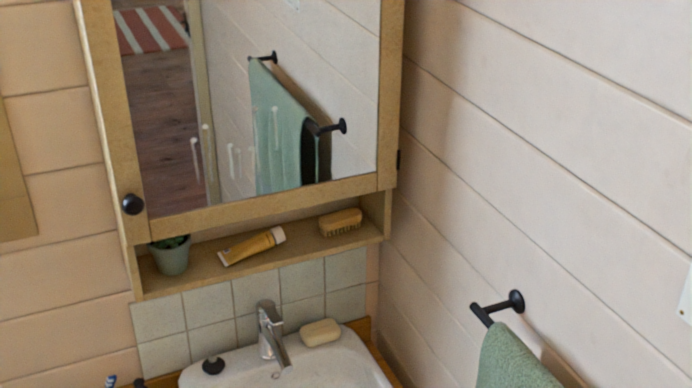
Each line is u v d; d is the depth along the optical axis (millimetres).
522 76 999
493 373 1060
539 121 986
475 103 1126
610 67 840
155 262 1314
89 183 1269
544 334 1083
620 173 862
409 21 1268
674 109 766
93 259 1346
